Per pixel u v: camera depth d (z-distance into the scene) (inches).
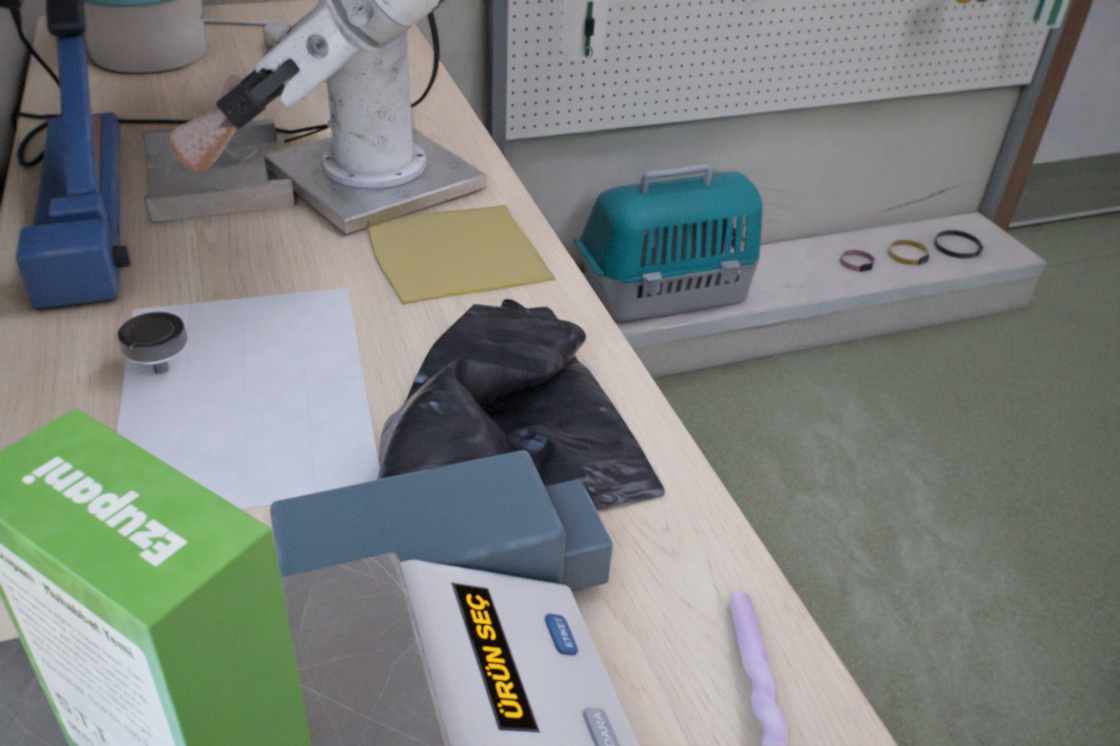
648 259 79.97
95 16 53.99
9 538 14.01
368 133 43.60
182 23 55.67
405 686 19.91
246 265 40.59
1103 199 113.44
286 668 15.68
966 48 88.53
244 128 48.68
